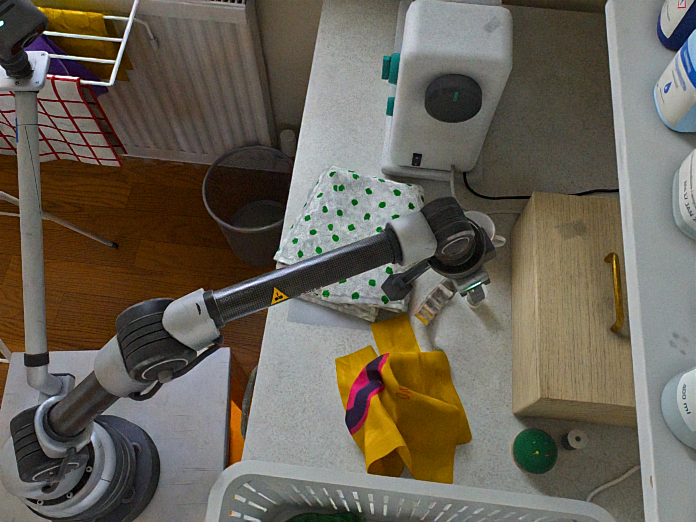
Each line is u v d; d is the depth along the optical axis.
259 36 1.351
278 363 0.896
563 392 0.754
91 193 1.878
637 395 0.530
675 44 0.660
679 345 0.532
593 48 1.152
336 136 1.063
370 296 0.907
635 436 0.860
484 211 1.005
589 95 1.106
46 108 1.186
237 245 1.808
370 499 0.699
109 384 0.572
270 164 1.676
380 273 0.921
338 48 1.144
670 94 0.606
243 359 1.671
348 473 0.646
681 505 0.479
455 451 0.849
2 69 0.768
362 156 1.046
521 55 1.143
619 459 0.847
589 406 0.768
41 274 0.802
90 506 0.817
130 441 0.950
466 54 0.769
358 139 1.061
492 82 0.788
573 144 1.062
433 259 0.673
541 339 0.782
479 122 0.865
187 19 1.252
